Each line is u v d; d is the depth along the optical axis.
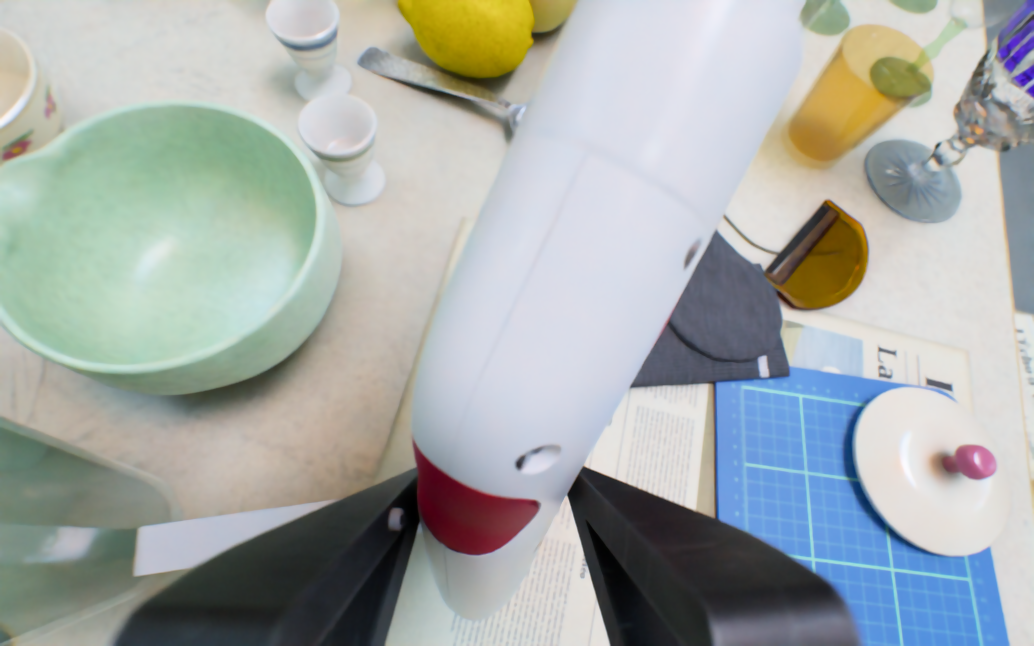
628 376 0.087
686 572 0.074
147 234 0.310
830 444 0.335
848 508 0.321
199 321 0.307
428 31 0.367
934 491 0.310
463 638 0.275
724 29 0.067
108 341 0.277
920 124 0.455
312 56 0.350
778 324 0.351
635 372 0.090
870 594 0.304
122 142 0.275
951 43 0.500
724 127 0.072
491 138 0.396
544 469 0.085
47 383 0.297
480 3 0.352
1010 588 0.319
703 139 0.071
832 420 0.341
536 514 0.102
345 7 0.426
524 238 0.073
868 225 0.408
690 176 0.072
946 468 0.314
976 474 0.294
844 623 0.066
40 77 0.303
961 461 0.299
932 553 0.317
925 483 0.312
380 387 0.318
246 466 0.293
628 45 0.069
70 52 0.379
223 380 0.250
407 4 0.378
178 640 0.061
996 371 0.373
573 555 0.296
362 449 0.304
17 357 0.300
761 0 0.068
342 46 0.411
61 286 0.268
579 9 0.076
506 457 0.079
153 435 0.294
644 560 0.086
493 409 0.076
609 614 0.107
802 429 0.336
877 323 0.376
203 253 0.321
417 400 0.085
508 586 0.149
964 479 0.314
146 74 0.380
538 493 0.091
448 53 0.372
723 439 0.328
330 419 0.308
